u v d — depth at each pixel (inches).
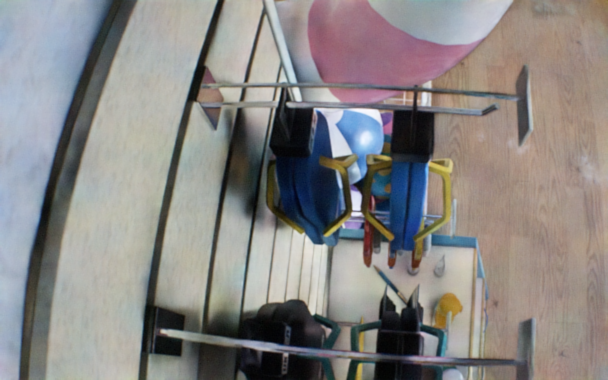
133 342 10.01
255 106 13.76
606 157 90.09
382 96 26.96
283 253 25.67
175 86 11.27
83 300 7.97
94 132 7.96
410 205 16.65
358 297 44.90
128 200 9.60
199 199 13.77
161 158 11.03
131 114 9.30
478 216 87.09
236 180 17.08
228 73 14.98
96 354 8.39
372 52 23.21
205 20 12.40
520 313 82.53
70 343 7.47
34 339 6.81
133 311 10.04
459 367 43.15
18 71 6.16
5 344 6.33
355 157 19.40
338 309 44.63
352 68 24.64
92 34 8.22
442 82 94.32
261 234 21.06
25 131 6.67
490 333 81.73
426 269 45.52
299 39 25.15
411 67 23.58
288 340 13.89
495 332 81.76
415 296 28.94
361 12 21.97
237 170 17.09
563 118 92.28
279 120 13.49
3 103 5.93
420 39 21.28
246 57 16.56
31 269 7.14
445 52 22.32
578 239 85.82
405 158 15.00
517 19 98.87
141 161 10.03
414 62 23.14
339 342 43.85
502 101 93.19
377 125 55.36
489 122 91.95
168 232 11.80
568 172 89.24
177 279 12.51
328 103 13.60
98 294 8.53
